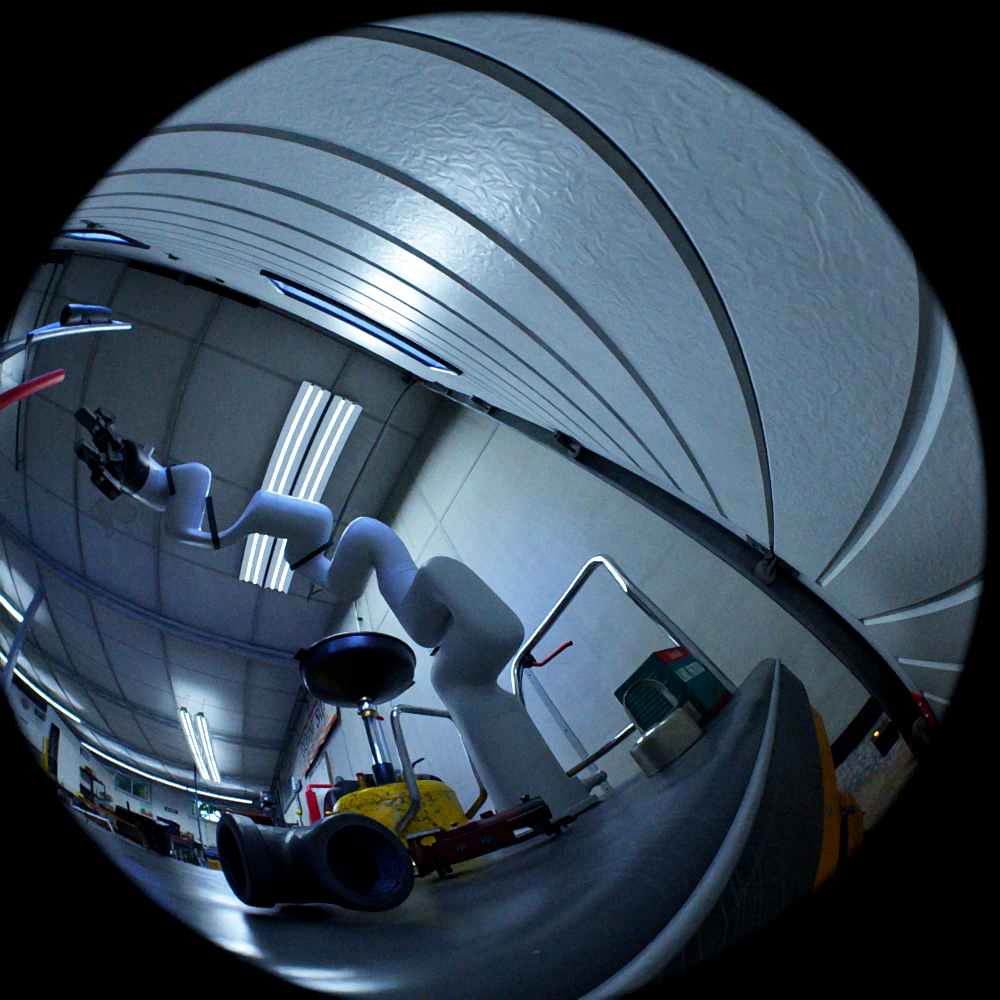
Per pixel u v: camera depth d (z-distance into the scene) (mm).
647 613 498
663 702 249
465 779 1249
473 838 118
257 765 5126
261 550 2928
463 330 376
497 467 1936
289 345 2241
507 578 1557
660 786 92
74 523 1546
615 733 857
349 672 806
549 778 260
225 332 1889
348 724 2502
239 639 3393
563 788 250
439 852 109
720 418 174
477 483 2053
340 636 825
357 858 58
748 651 638
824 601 284
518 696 703
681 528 558
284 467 2697
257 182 101
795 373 79
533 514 1562
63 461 1223
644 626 947
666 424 265
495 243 138
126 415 1649
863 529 103
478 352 463
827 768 70
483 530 1840
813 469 120
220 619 3139
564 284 155
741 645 663
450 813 492
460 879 78
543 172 67
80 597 1795
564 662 1140
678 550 940
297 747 3754
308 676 789
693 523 557
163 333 1538
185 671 3180
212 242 284
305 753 3307
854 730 227
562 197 78
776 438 134
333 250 242
